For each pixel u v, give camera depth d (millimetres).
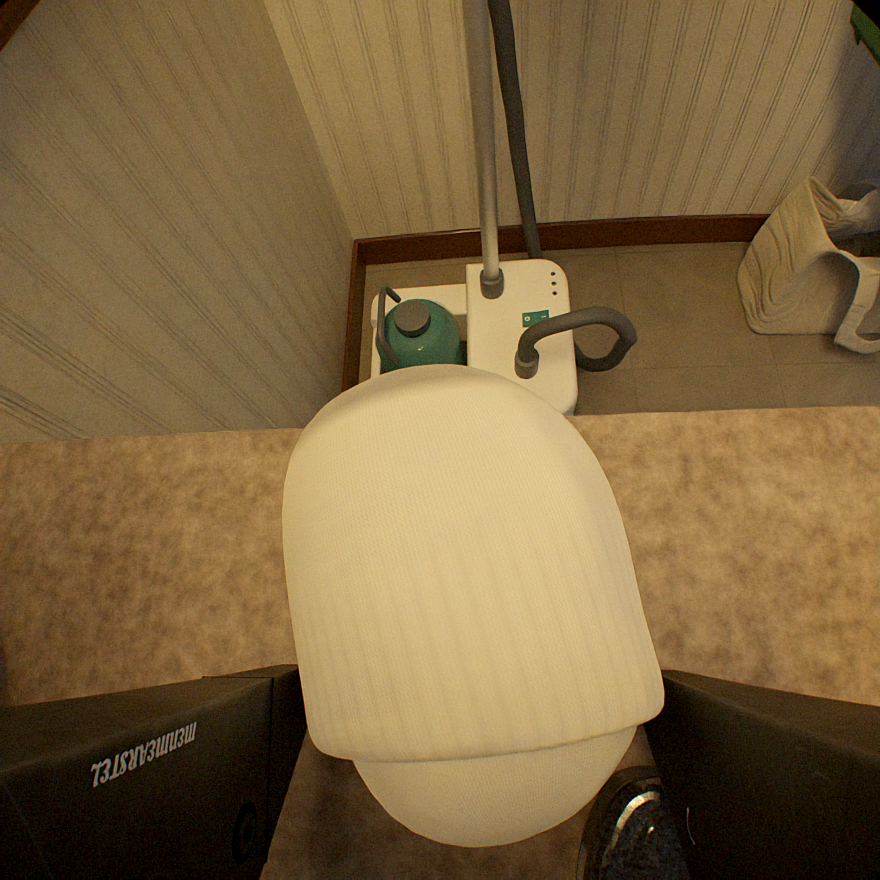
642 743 110
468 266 927
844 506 120
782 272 937
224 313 627
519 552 73
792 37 722
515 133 689
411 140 971
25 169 334
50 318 365
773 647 112
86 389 403
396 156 1006
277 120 786
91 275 407
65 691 131
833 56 736
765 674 111
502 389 91
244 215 681
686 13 717
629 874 89
